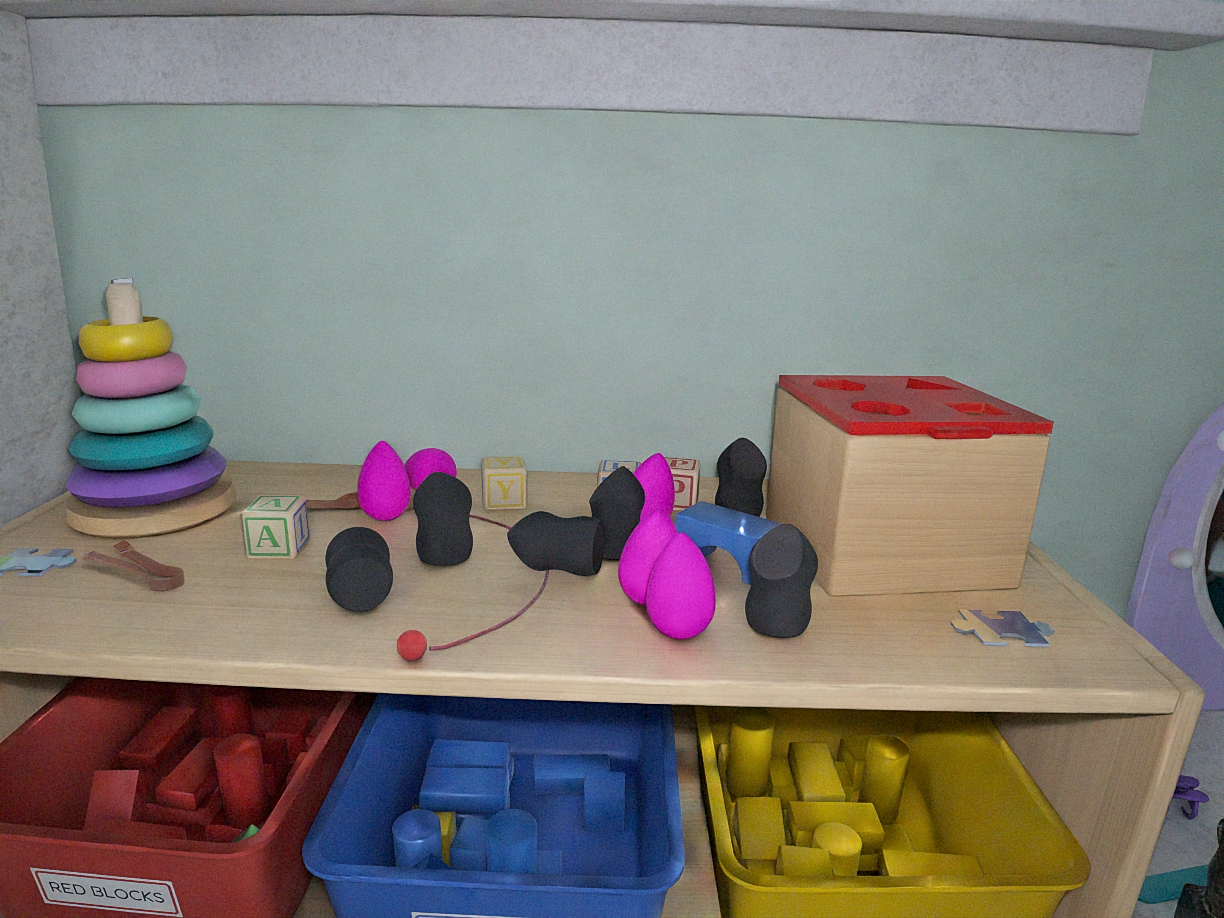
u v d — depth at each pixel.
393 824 0.573
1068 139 0.663
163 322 0.583
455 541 0.538
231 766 0.606
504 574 0.533
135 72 0.643
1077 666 0.440
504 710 0.749
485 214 0.691
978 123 0.647
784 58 0.634
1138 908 0.549
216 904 0.502
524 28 0.631
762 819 0.611
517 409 0.744
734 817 0.638
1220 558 0.729
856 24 0.617
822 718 0.754
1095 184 0.674
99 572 0.513
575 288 0.709
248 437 0.757
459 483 0.537
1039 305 0.706
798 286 0.705
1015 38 0.626
